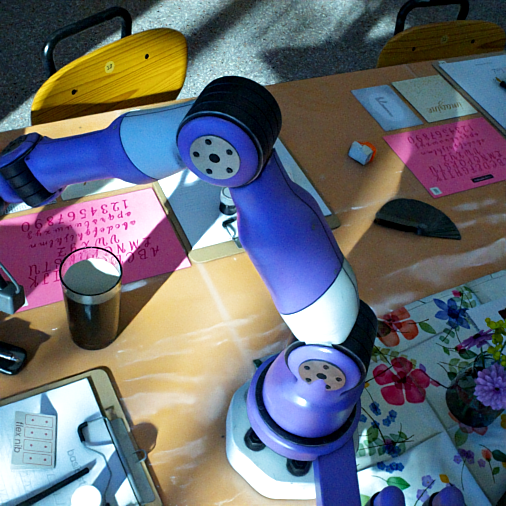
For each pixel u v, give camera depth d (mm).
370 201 1050
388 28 2977
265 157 453
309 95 1214
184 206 972
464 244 1019
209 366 810
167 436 742
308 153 1104
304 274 508
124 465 703
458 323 912
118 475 698
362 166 1103
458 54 1522
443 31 1453
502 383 711
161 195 983
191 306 865
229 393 790
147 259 903
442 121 1227
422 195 1079
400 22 1440
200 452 736
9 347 771
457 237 1024
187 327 842
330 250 515
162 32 1257
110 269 757
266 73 2580
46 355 785
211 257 920
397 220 1011
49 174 534
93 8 2717
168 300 865
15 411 708
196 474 718
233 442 699
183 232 942
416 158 1138
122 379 780
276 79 2564
